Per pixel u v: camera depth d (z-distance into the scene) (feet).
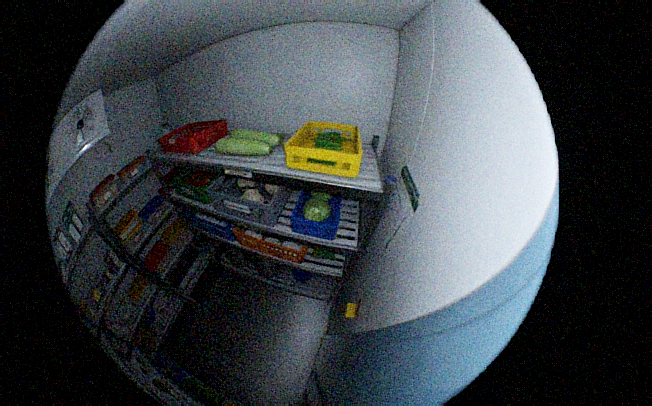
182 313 3.805
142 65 1.450
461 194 0.626
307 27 1.730
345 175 1.697
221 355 2.899
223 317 4.093
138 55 0.968
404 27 1.146
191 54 2.278
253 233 3.581
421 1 0.422
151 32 0.636
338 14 1.302
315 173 1.809
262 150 2.071
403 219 1.441
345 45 1.804
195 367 2.171
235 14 1.125
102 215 1.453
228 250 4.868
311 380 2.179
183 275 4.071
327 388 1.067
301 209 2.882
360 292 2.242
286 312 4.495
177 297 3.469
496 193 0.346
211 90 2.821
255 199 2.706
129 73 1.368
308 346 3.504
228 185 3.264
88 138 0.961
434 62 0.777
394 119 2.103
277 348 3.420
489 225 0.366
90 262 1.180
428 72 0.925
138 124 2.818
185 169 3.513
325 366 1.827
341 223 2.719
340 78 2.183
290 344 3.560
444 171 0.832
